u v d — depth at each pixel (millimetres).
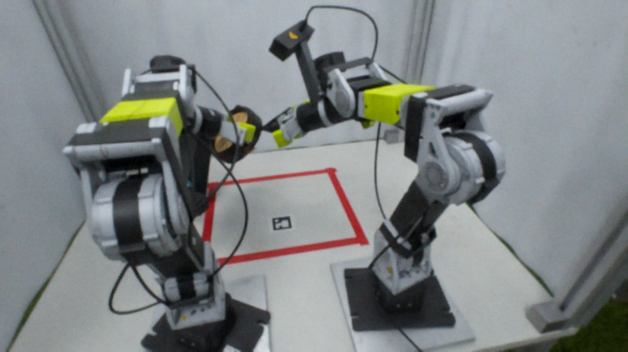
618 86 462
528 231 657
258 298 601
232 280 636
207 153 802
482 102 358
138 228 284
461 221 787
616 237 455
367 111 456
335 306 601
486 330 558
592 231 524
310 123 580
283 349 536
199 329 483
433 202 401
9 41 641
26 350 542
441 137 348
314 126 580
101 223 279
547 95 574
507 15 641
